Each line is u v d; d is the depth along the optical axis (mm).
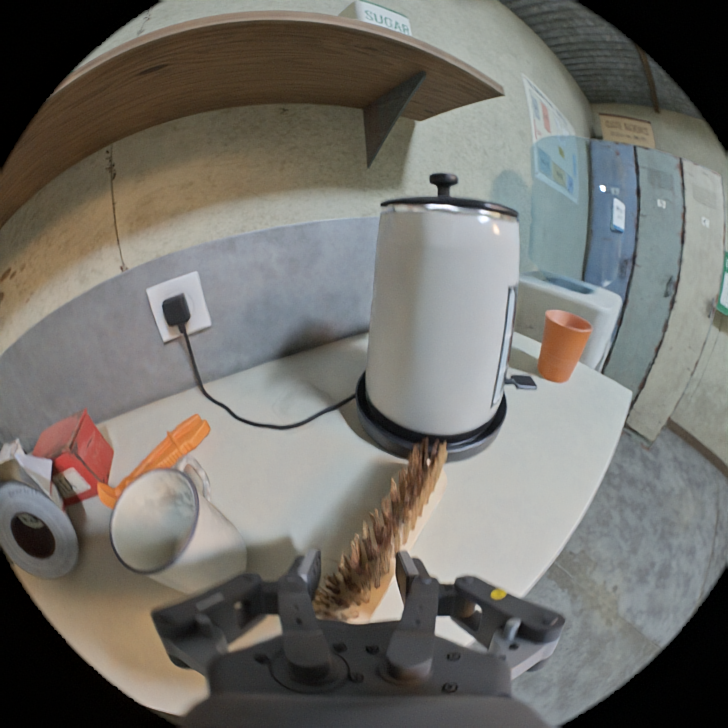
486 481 193
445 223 132
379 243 180
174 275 270
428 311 163
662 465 697
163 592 91
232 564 116
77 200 127
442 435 208
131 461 207
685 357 572
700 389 600
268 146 264
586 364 428
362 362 389
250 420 284
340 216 376
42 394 163
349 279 420
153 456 203
